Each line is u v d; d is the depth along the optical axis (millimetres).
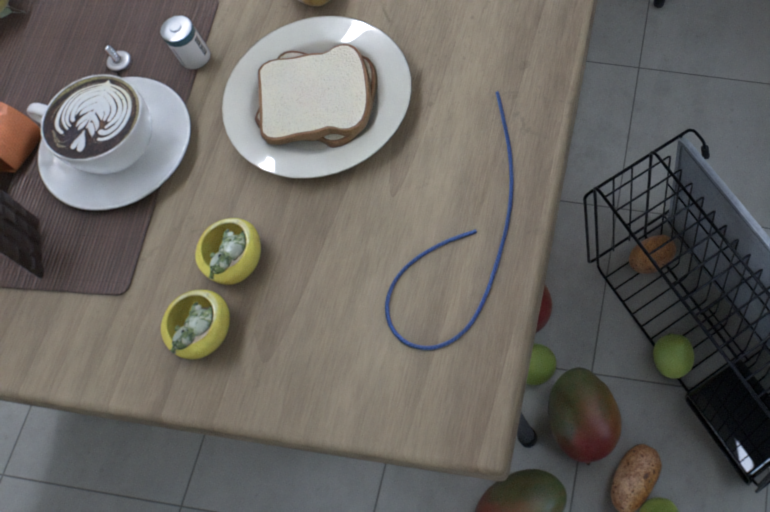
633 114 1925
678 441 1624
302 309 967
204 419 915
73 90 1004
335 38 1103
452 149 1054
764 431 1574
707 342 1705
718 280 1707
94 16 1134
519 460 1609
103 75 1012
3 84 1089
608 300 1742
